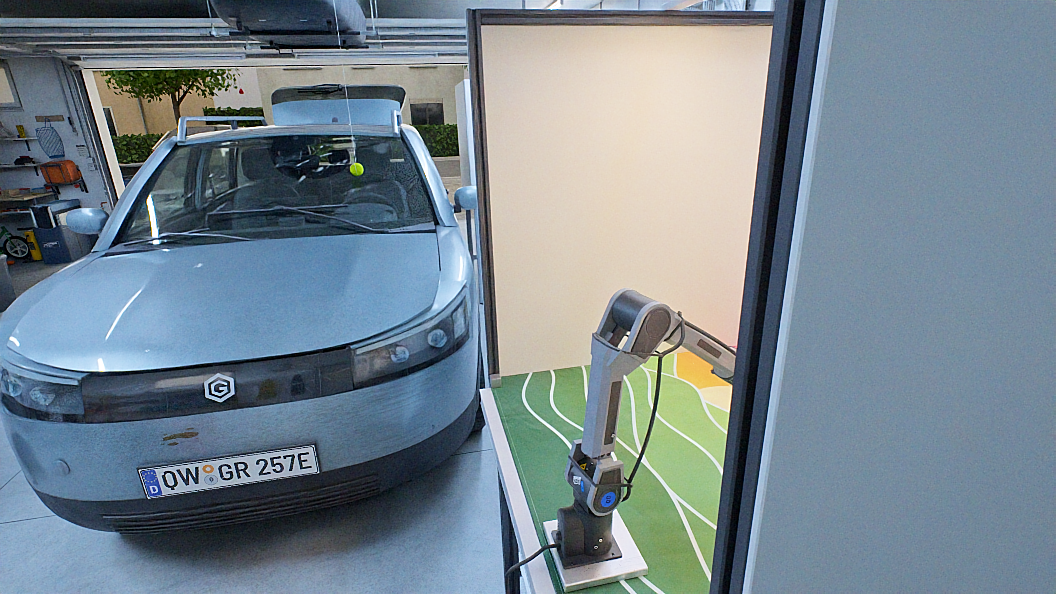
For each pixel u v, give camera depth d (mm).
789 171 220
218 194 4063
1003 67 213
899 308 241
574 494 858
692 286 1525
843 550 288
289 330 1780
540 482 1053
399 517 2175
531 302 1430
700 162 1408
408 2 5484
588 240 1409
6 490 2413
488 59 1212
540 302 1436
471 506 2223
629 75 1293
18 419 1663
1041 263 252
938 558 310
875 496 280
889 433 266
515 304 1422
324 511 2221
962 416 274
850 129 206
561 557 848
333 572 1921
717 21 1269
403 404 1858
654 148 1367
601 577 816
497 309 1415
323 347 1757
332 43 3979
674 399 1338
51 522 2209
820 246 221
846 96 201
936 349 255
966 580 323
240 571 1938
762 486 261
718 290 1549
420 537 2068
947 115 214
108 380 1627
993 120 220
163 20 4625
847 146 208
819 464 263
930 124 214
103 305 1889
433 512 2196
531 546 902
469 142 4106
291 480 1767
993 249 242
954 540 308
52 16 5611
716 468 1077
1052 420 292
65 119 6580
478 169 1257
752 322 257
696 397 1344
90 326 1784
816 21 198
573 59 1253
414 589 1841
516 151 1292
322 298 1933
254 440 1702
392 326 1867
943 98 211
